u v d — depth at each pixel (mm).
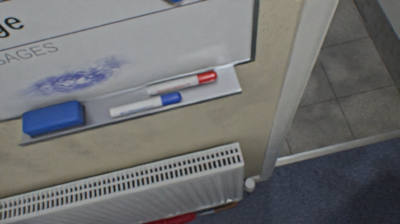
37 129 530
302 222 1477
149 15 418
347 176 1539
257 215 1512
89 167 920
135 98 565
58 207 888
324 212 1484
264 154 1184
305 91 1749
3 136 649
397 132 1597
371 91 1706
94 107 567
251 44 520
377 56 1788
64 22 398
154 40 465
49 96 536
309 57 600
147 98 563
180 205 1228
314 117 1681
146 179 901
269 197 1539
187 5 417
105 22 413
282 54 595
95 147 799
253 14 455
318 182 1543
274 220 1494
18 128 633
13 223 914
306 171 1571
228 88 553
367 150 1580
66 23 400
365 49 1815
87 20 403
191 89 560
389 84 1711
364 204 1479
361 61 1786
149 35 453
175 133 828
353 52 1816
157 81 562
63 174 926
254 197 1547
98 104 569
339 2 1971
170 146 906
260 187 1564
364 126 1631
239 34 494
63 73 489
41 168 848
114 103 566
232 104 744
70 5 377
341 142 1611
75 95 550
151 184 885
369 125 1631
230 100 722
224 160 898
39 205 904
